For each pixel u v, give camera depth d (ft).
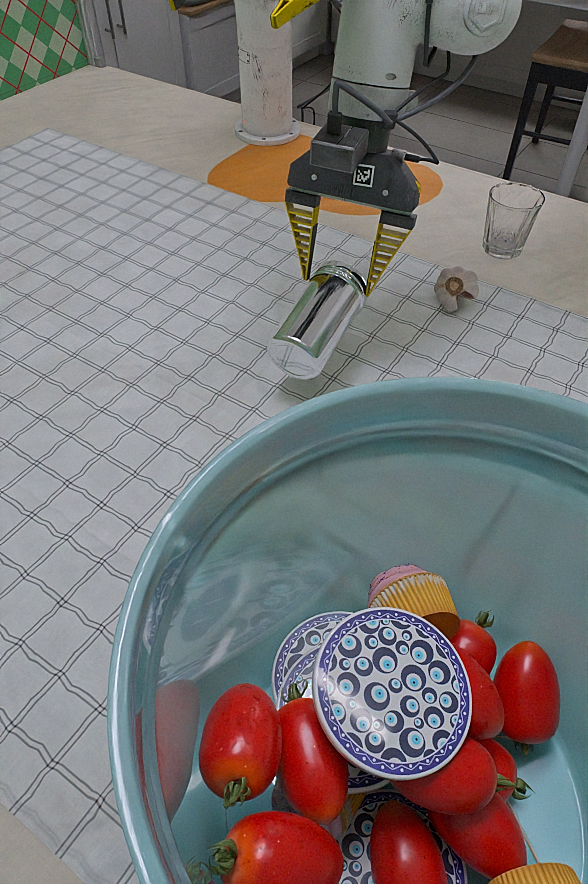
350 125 1.996
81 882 1.431
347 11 1.836
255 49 3.508
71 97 4.332
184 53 8.815
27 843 1.480
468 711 1.255
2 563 1.962
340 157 1.837
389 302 2.834
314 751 1.226
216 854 1.016
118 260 3.045
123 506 2.104
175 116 4.135
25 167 3.662
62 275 2.963
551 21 9.241
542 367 2.555
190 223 3.267
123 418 2.365
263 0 3.338
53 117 4.119
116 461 2.230
